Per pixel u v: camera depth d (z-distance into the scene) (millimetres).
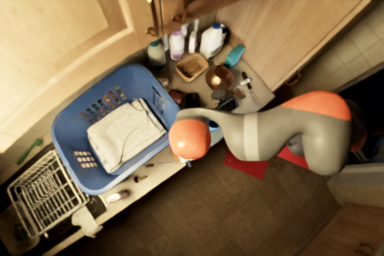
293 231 1720
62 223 809
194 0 388
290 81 1531
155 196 1731
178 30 816
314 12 521
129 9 303
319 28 546
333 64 1049
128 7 298
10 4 154
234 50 940
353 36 810
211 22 1072
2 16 158
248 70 1057
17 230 843
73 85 376
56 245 775
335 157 358
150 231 1653
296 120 401
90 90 724
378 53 730
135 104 925
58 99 376
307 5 525
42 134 895
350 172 1643
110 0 265
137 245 1612
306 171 1871
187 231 1676
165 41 975
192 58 1015
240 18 864
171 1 349
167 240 1644
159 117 959
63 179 863
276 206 1773
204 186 1781
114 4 279
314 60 1173
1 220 818
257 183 1815
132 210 1686
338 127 351
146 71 755
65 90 370
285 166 1869
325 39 554
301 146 917
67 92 380
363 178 1394
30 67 256
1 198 793
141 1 303
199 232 1680
